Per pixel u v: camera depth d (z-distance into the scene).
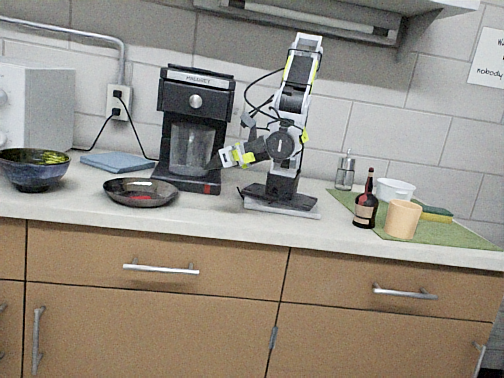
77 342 0.973
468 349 1.110
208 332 1.007
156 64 1.391
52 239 0.899
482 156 1.620
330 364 1.073
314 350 1.056
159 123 1.444
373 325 1.055
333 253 0.987
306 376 1.075
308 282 1.001
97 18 1.334
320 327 1.039
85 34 1.313
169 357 1.013
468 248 1.057
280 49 1.423
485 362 1.902
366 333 1.060
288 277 0.991
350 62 1.463
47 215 0.865
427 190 1.634
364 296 1.029
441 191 1.642
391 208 1.033
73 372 0.993
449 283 1.046
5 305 0.922
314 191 1.366
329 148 1.541
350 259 0.997
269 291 0.996
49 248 0.903
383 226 1.102
